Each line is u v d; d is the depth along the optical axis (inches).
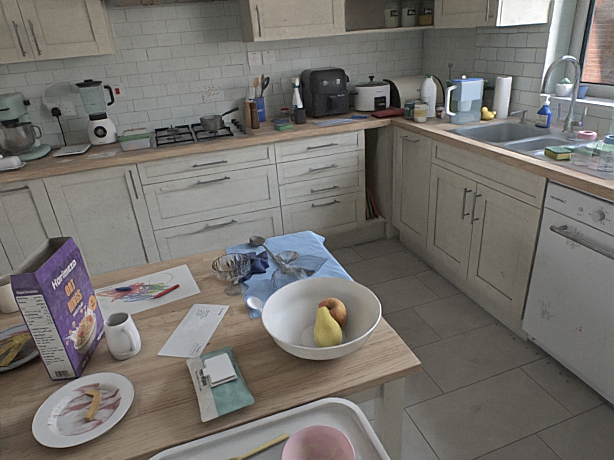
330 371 37.93
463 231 89.54
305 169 106.94
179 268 56.90
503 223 78.06
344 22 106.38
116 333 39.73
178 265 57.77
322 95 110.14
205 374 35.42
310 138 103.83
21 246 91.62
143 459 31.78
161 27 103.42
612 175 60.55
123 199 95.00
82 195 91.77
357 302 43.64
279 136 99.41
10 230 89.35
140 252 101.07
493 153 75.30
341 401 35.04
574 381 72.08
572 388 70.76
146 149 94.64
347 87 125.19
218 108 115.37
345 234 121.36
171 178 96.44
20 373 40.28
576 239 61.04
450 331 86.14
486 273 85.61
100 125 99.94
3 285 50.75
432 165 95.45
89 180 90.79
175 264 58.09
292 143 102.80
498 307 87.59
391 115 108.49
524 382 72.70
